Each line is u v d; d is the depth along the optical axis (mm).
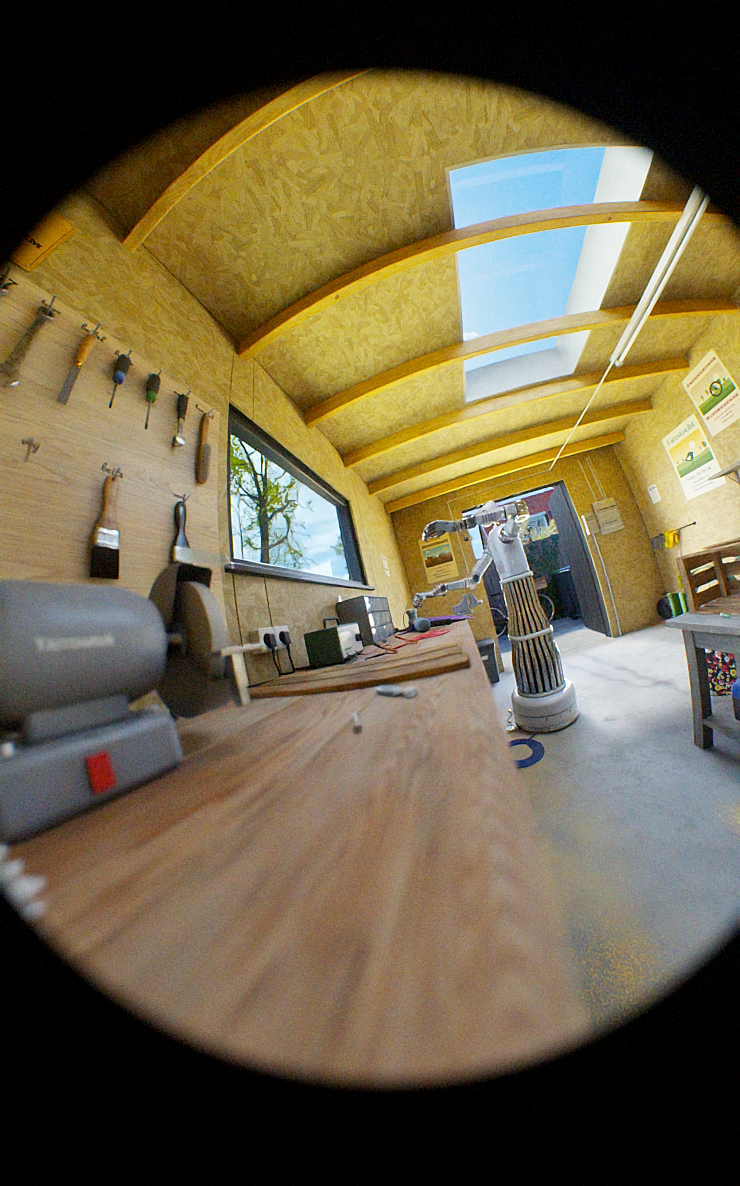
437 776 121
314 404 1421
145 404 436
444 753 143
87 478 308
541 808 802
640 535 2417
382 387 1302
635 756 807
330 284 744
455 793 103
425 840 78
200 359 650
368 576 1867
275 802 119
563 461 2792
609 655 2053
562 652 2741
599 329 1042
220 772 161
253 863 73
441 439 2105
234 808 114
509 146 290
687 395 1260
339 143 289
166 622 252
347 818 100
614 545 2531
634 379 1331
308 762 170
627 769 766
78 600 135
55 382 231
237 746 215
